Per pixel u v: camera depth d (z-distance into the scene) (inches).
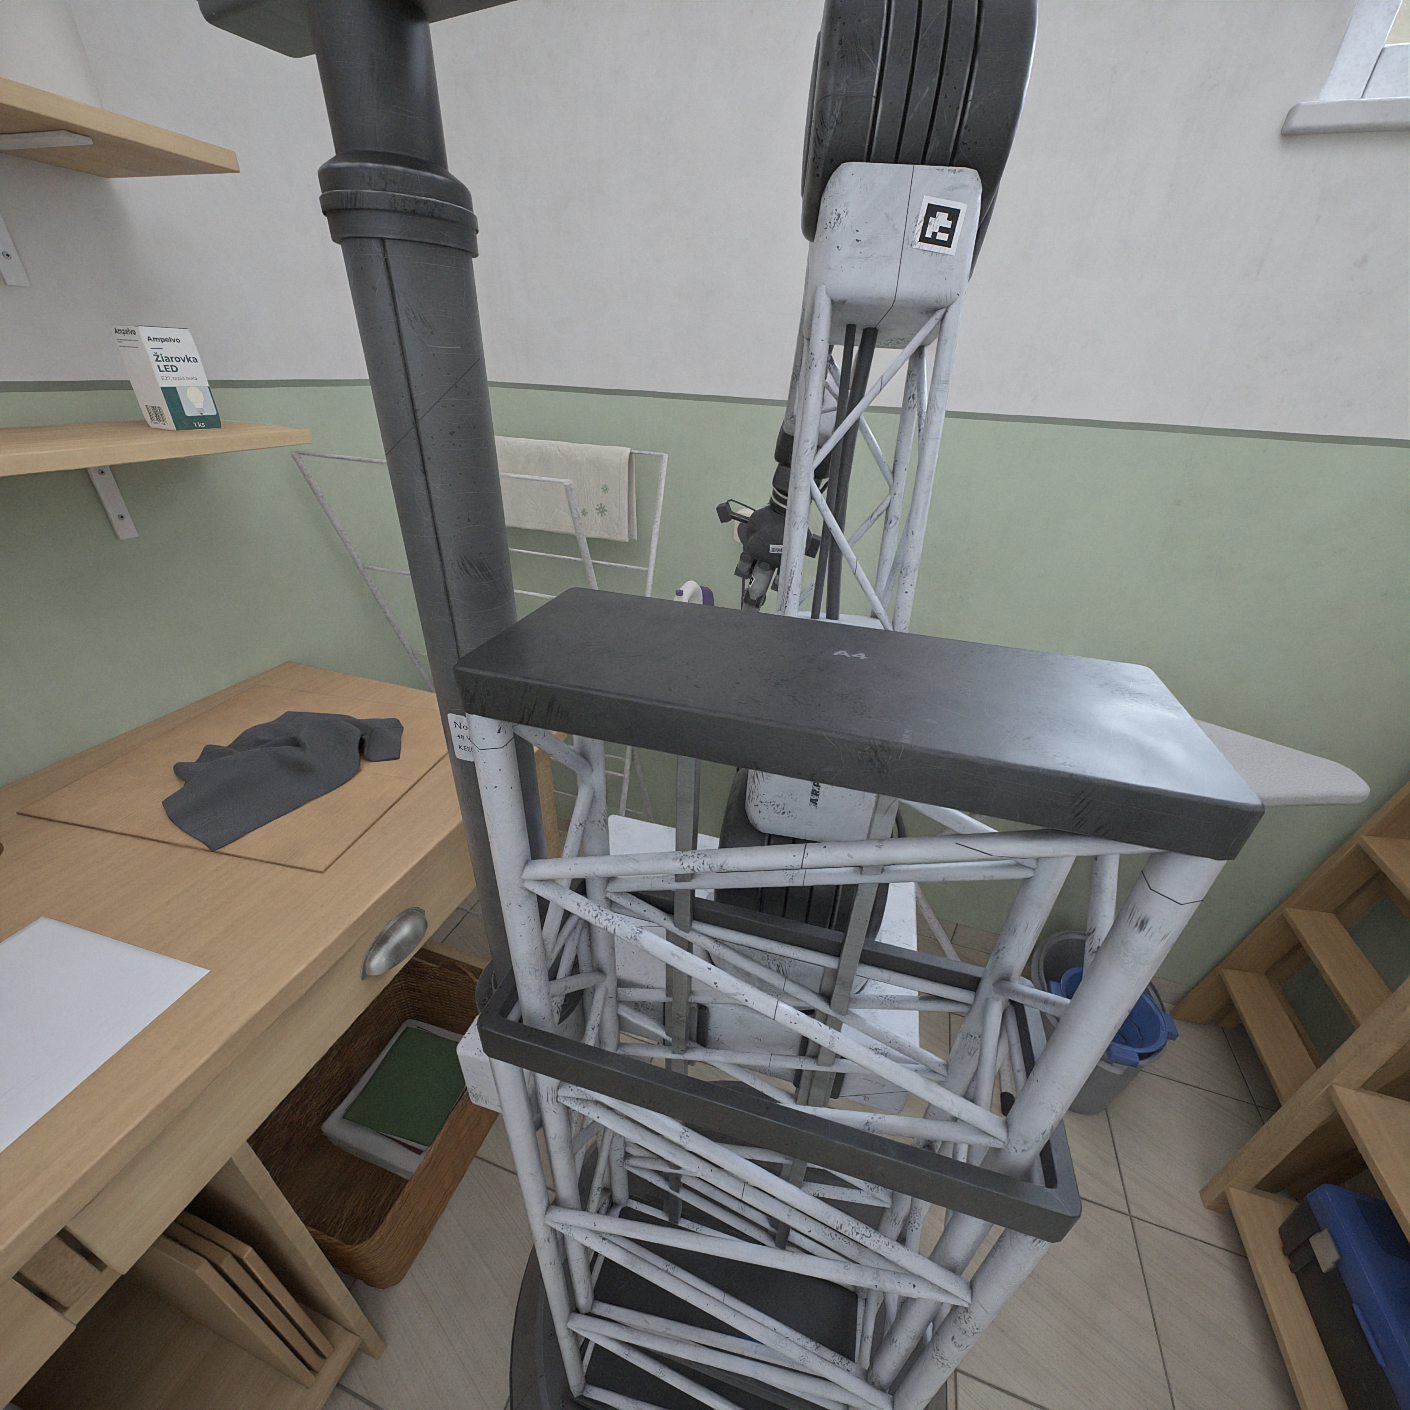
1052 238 38.32
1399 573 40.64
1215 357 38.52
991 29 11.84
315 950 23.73
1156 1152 50.26
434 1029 54.27
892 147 12.81
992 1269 13.25
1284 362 37.64
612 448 49.95
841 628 11.93
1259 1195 45.13
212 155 27.37
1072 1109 52.57
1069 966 59.29
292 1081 24.81
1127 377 40.33
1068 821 8.14
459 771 14.74
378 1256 37.74
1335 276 35.28
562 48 41.61
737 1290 25.11
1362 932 52.03
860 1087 19.98
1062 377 41.41
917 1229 18.70
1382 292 35.00
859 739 8.44
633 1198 27.71
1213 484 41.54
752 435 49.45
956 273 13.42
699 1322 24.22
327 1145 47.85
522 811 11.71
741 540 51.30
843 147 12.89
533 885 12.27
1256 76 32.79
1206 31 32.61
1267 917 53.56
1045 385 41.91
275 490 42.03
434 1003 54.87
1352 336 36.20
